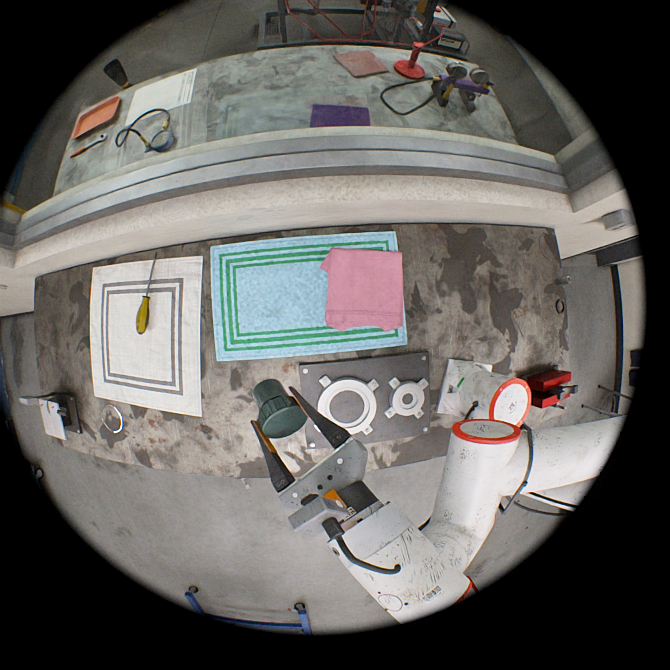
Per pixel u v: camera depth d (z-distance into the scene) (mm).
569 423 1546
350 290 707
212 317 717
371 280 710
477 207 621
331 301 700
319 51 789
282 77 777
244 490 1536
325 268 716
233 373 707
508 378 490
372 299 708
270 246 726
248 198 586
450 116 766
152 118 769
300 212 631
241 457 690
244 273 721
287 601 1438
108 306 718
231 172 544
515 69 1812
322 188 587
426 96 772
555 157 598
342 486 248
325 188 587
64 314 718
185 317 716
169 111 770
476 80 647
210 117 765
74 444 683
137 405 699
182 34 1840
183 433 694
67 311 719
